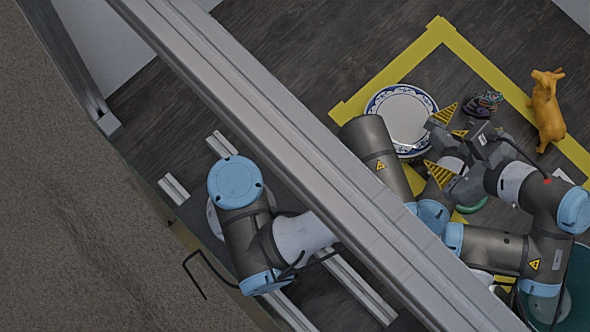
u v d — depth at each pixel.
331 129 1.642
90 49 1.482
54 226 2.449
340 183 0.564
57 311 2.370
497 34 1.701
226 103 0.574
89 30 1.432
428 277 0.544
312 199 0.560
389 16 1.716
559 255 1.114
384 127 1.284
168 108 1.661
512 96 1.657
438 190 1.388
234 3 1.731
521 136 1.631
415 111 1.597
